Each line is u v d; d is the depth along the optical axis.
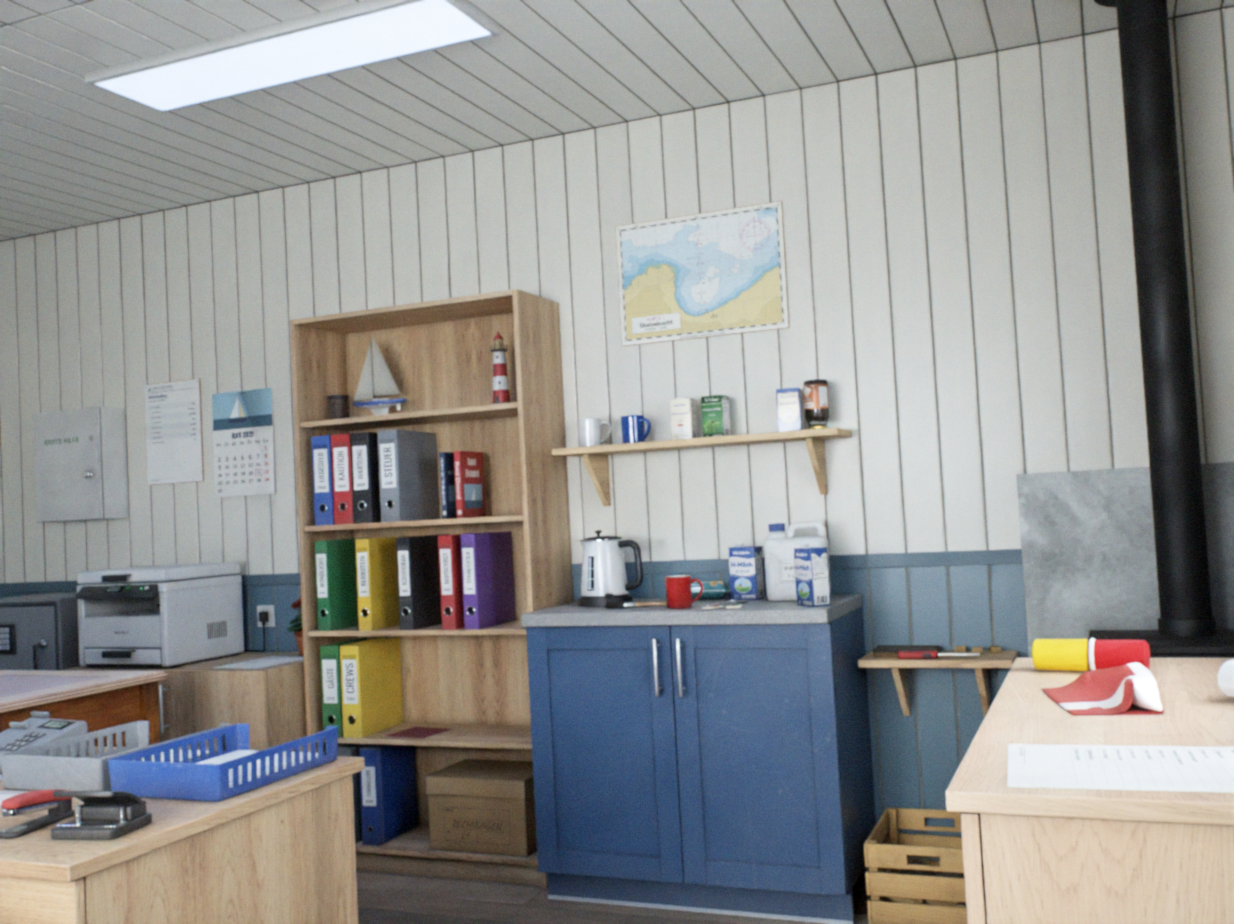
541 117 3.965
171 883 1.854
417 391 4.335
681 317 3.950
